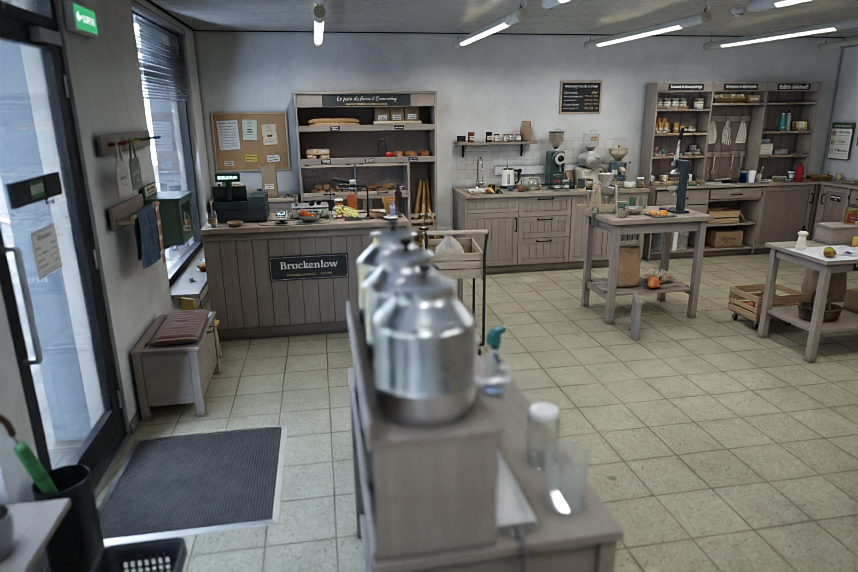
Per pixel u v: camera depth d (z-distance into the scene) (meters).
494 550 1.434
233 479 3.033
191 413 3.711
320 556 2.513
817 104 7.209
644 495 2.884
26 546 1.936
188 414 3.700
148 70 4.461
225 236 4.645
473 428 1.362
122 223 3.317
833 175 7.590
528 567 1.495
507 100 6.793
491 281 6.453
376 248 1.893
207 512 2.786
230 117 6.315
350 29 6.098
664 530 2.645
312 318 4.969
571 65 6.813
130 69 3.888
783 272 6.675
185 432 3.493
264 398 3.894
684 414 3.635
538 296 5.925
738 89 6.981
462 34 6.513
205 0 4.398
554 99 6.885
